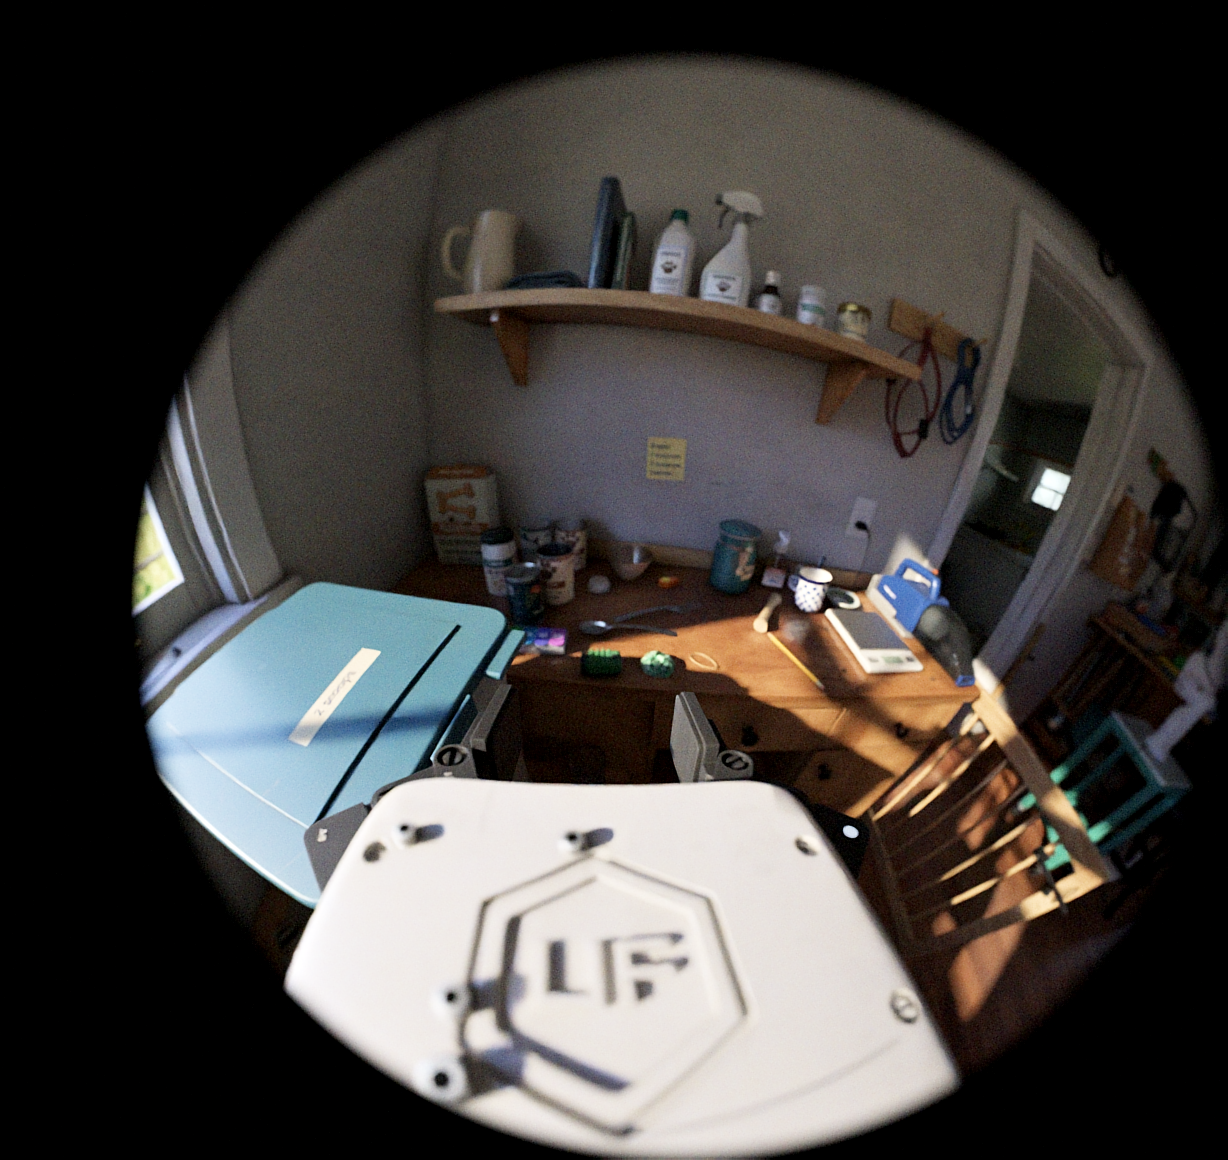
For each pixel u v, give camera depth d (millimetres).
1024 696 1455
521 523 739
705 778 104
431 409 635
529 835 51
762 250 500
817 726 628
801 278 532
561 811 58
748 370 652
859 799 868
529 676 498
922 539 892
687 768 118
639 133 330
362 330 366
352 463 452
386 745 178
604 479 776
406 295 430
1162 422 559
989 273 458
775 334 498
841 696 558
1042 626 1088
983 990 499
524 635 312
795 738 645
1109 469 718
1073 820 369
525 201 401
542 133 304
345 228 218
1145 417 571
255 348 186
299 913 210
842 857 73
